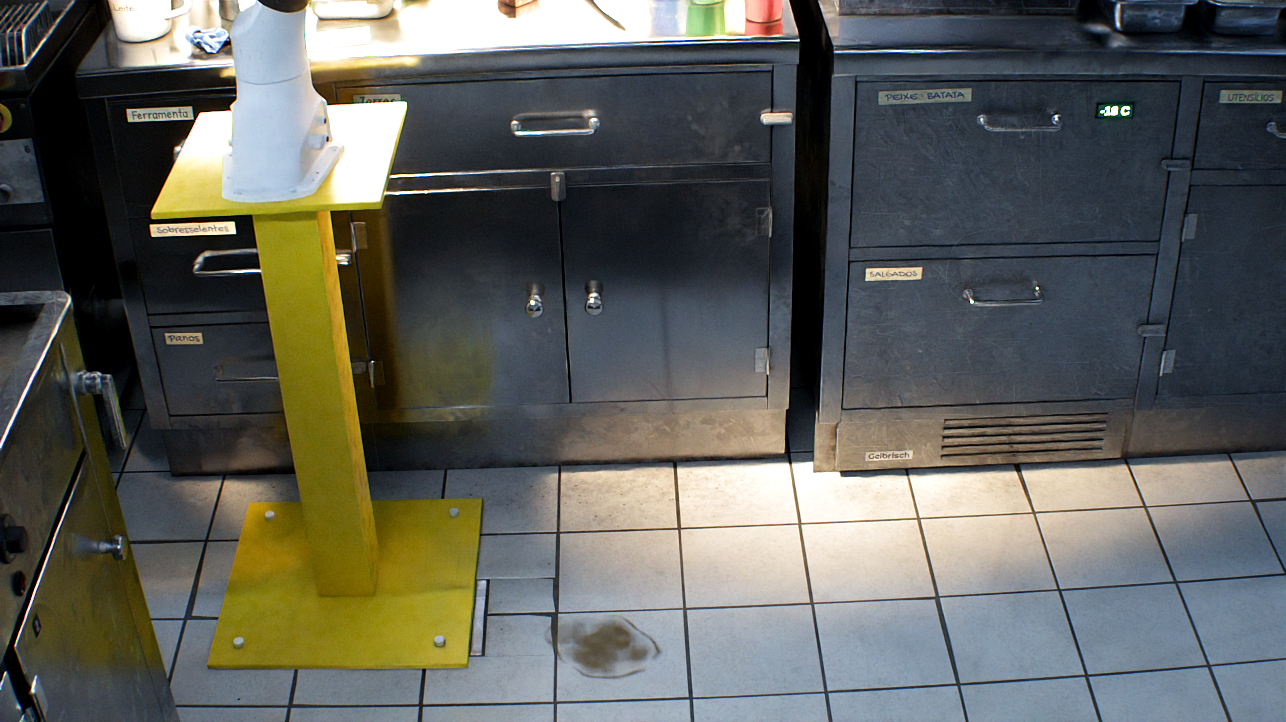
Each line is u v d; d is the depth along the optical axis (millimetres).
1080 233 2845
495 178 2808
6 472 1812
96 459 2145
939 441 3120
